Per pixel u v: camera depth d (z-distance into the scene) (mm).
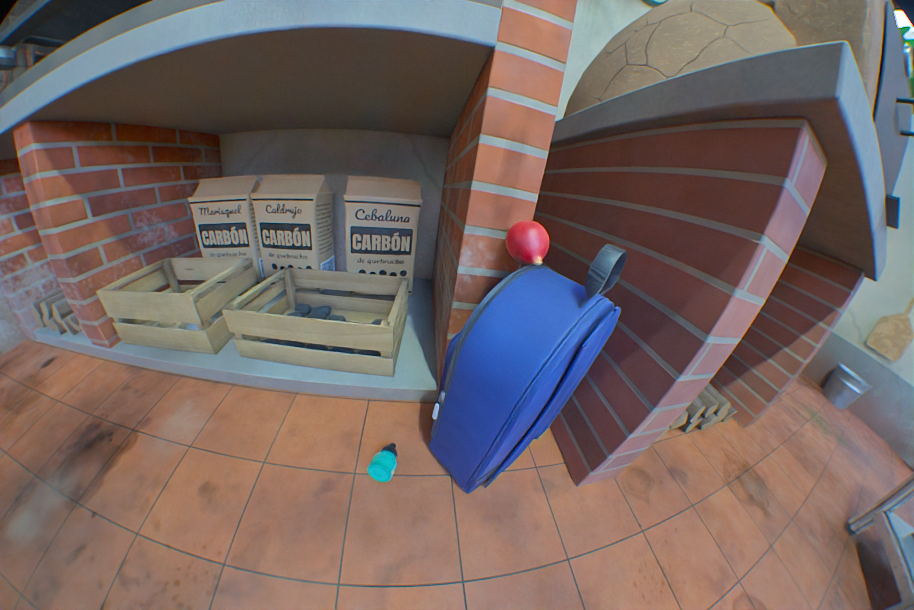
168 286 637
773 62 88
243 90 353
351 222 803
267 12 164
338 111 587
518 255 358
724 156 191
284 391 546
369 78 369
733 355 689
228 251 783
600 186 442
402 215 844
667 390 284
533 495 424
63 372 305
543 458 504
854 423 565
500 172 348
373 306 838
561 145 583
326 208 846
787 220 152
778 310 524
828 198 164
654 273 322
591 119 409
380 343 543
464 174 433
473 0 201
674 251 284
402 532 337
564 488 439
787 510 304
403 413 569
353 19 196
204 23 144
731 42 173
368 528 331
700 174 229
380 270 928
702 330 240
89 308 337
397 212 832
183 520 234
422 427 543
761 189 156
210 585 177
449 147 873
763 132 137
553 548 331
